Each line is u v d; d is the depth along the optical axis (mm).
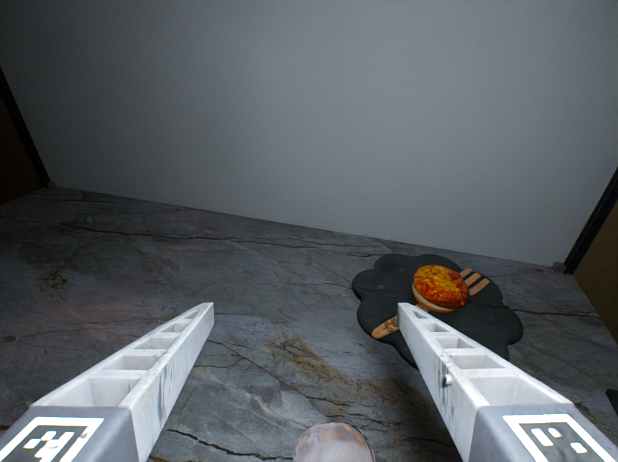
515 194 671
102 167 953
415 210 752
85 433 61
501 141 625
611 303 820
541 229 694
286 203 841
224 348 529
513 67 557
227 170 837
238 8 627
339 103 672
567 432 62
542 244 711
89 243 777
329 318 590
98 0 692
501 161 644
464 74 583
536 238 708
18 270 683
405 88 623
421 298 574
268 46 650
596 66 524
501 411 68
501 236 728
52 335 540
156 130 831
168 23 679
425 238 784
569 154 604
